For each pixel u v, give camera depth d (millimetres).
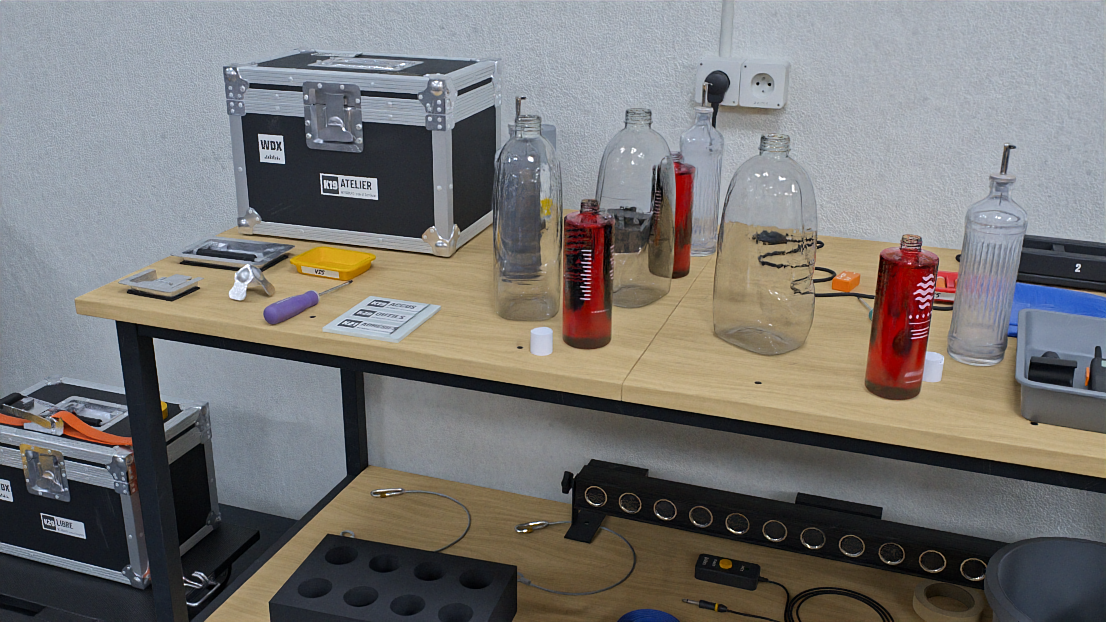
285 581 1924
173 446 2050
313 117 1712
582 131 1948
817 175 1831
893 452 1241
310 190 1752
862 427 1198
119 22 2209
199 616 1848
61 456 1976
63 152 2368
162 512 1680
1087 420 1167
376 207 1724
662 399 1270
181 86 2208
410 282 1608
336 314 1484
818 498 1976
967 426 1183
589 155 1958
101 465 1952
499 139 1865
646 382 1283
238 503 2532
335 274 1609
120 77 2252
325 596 1734
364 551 1854
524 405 2177
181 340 1550
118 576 2031
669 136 1896
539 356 1354
